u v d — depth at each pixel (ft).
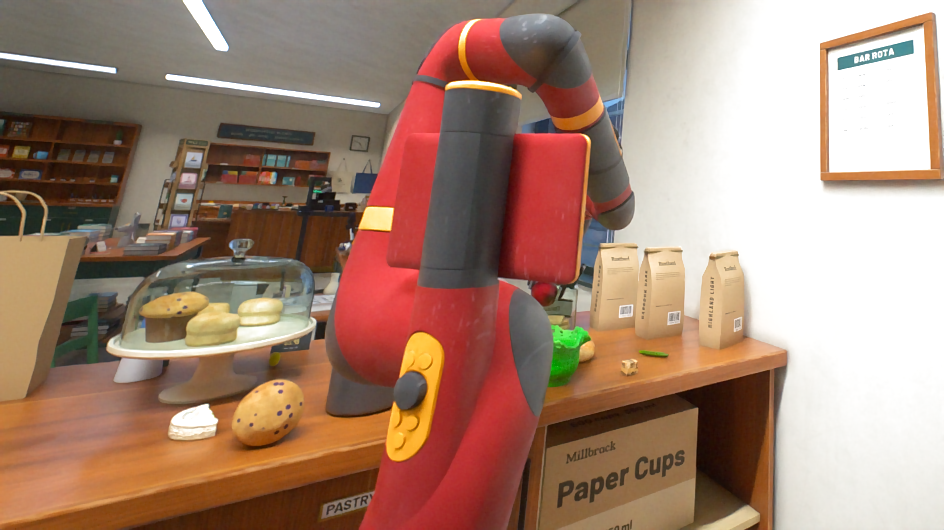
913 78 3.739
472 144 1.703
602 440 3.572
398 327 1.817
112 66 22.849
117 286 19.259
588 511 3.444
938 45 3.661
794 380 4.196
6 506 1.823
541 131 10.967
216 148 28.154
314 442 2.384
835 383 3.888
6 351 2.683
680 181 5.937
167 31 17.062
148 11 15.114
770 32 5.108
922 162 3.582
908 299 3.537
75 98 25.161
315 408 2.750
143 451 2.235
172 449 2.263
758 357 4.065
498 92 1.771
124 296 17.691
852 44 4.233
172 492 1.993
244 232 22.966
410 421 1.490
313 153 30.872
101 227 13.626
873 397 3.626
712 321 4.290
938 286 3.388
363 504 2.437
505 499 1.569
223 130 28.441
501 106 1.774
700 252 5.436
